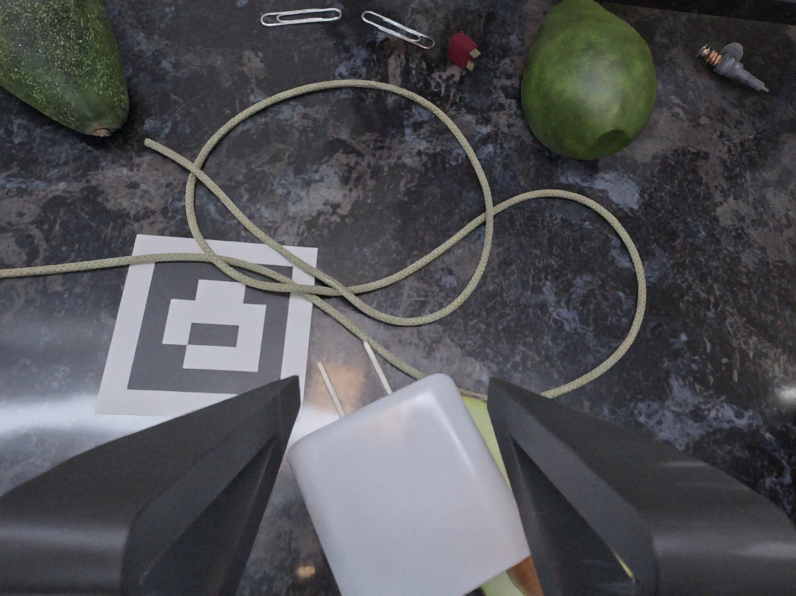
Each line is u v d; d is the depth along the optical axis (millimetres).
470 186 299
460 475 120
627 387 266
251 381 245
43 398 232
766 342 285
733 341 283
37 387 233
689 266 297
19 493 71
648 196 311
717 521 70
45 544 66
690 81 349
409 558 114
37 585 66
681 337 280
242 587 215
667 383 269
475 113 318
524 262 285
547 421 106
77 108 255
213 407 111
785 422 269
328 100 309
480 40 341
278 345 252
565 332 273
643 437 97
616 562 104
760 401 272
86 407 233
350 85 312
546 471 103
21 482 219
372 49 327
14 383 233
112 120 265
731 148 332
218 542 105
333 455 120
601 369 264
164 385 239
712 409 267
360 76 318
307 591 217
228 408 111
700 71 353
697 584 67
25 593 66
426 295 271
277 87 308
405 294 270
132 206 270
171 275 259
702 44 363
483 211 294
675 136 330
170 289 256
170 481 77
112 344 243
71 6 244
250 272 264
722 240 306
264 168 287
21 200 264
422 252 280
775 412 271
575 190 307
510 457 126
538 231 293
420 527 116
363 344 134
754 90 353
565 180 308
